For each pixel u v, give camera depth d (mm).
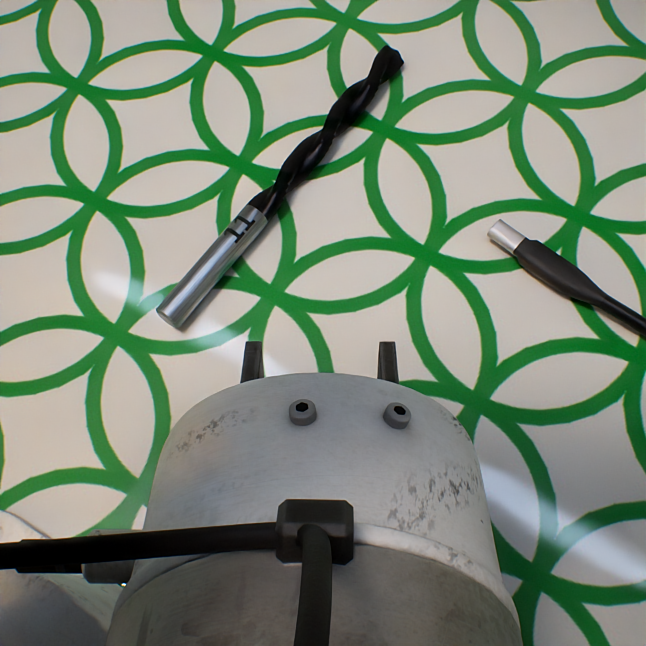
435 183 311
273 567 121
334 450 155
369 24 345
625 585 250
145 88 339
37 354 293
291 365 285
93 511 269
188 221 312
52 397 286
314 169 317
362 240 303
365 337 288
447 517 151
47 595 186
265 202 303
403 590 120
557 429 270
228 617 116
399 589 120
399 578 122
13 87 344
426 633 117
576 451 267
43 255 310
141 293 301
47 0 362
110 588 245
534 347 282
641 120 317
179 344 291
